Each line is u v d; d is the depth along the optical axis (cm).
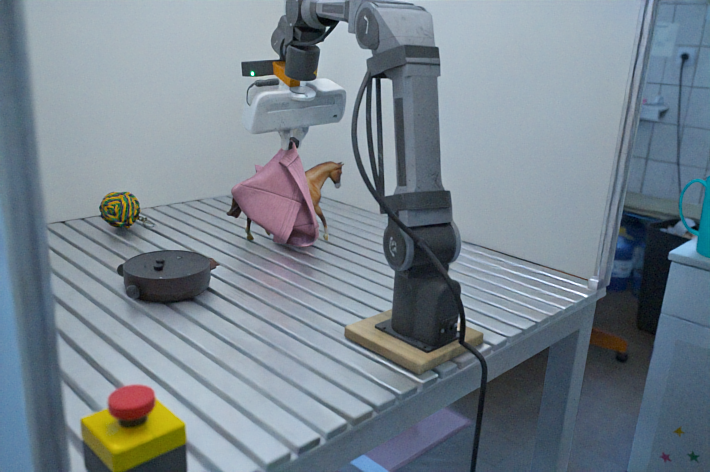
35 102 120.9
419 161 79.6
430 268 82.4
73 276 102.9
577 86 108.4
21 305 41.3
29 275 41.1
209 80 145.6
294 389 74.1
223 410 69.3
